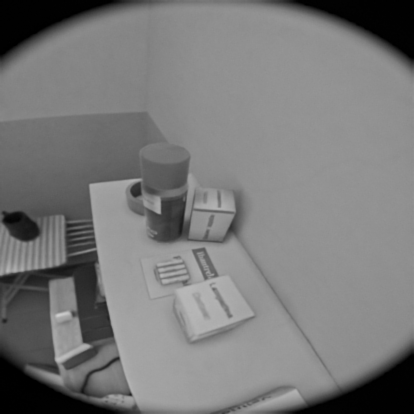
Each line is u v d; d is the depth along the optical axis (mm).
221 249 421
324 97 205
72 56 683
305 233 276
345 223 221
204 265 390
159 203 315
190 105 508
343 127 197
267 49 250
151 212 338
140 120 976
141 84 847
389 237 182
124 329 297
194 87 464
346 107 188
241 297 246
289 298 335
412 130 146
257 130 313
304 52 206
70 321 886
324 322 274
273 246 344
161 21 545
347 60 171
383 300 195
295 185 273
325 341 276
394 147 162
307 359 287
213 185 497
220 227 387
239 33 285
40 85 726
